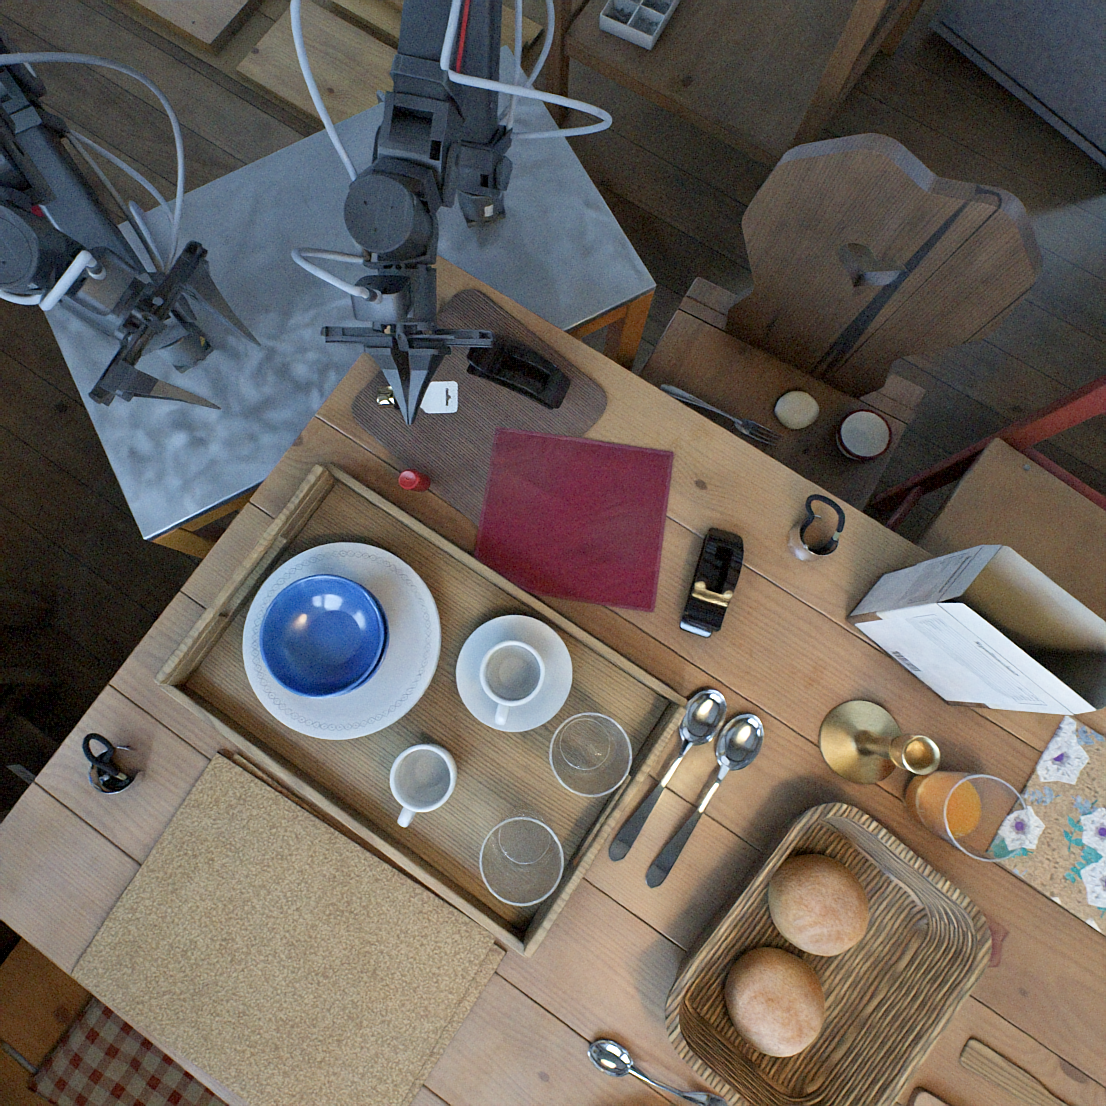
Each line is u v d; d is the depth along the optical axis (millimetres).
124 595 1532
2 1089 948
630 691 734
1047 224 1645
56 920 713
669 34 1466
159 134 1735
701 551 752
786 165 776
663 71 1451
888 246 803
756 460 783
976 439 1556
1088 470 1539
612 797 705
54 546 1554
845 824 673
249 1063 679
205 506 898
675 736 733
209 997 690
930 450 1554
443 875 704
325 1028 683
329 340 717
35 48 1787
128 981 694
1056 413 978
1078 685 580
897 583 692
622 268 945
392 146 640
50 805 733
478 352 768
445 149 644
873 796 718
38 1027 961
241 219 969
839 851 703
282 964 694
